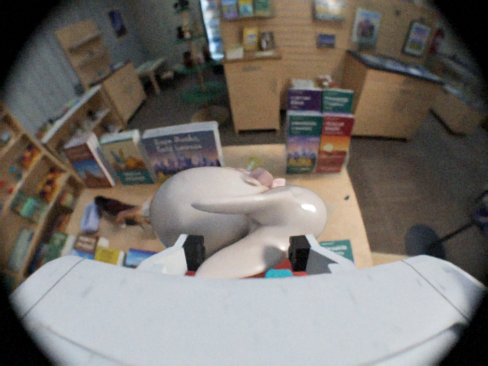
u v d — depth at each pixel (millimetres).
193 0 2517
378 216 1328
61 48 1383
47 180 1200
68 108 1611
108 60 2284
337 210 576
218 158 613
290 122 526
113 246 568
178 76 3472
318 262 89
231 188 139
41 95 1296
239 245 112
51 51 1255
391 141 1843
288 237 122
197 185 136
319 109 521
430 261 55
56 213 1451
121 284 53
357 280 56
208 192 132
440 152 1665
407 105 1396
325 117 503
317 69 1710
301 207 126
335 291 53
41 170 1272
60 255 467
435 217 1209
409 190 1423
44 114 1391
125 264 468
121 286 52
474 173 1393
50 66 1312
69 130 1800
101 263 63
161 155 615
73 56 1595
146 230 601
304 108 526
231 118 2332
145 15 2645
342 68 1651
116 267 62
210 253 134
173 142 577
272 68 1416
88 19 1630
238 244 114
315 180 658
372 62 1188
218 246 131
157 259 81
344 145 561
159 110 2774
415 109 1408
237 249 107
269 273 444
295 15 1269
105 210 594
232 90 1616
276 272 443
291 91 493
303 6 1187
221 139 2088
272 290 56
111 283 52
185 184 138
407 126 1603
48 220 1336
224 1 1152
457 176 1416
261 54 1379
